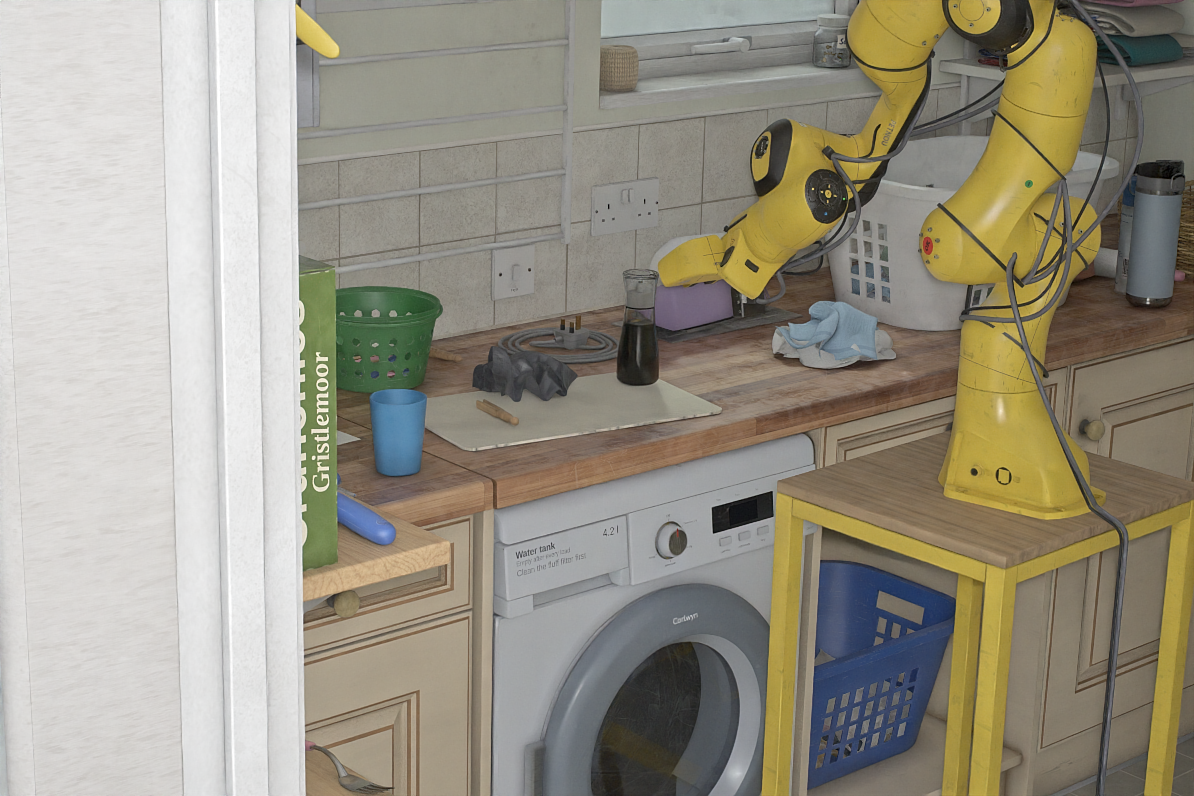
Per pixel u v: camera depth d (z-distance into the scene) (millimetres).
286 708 1622
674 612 3176
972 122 4350
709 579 3284
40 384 1374
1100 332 3742
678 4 3966
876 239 3711
